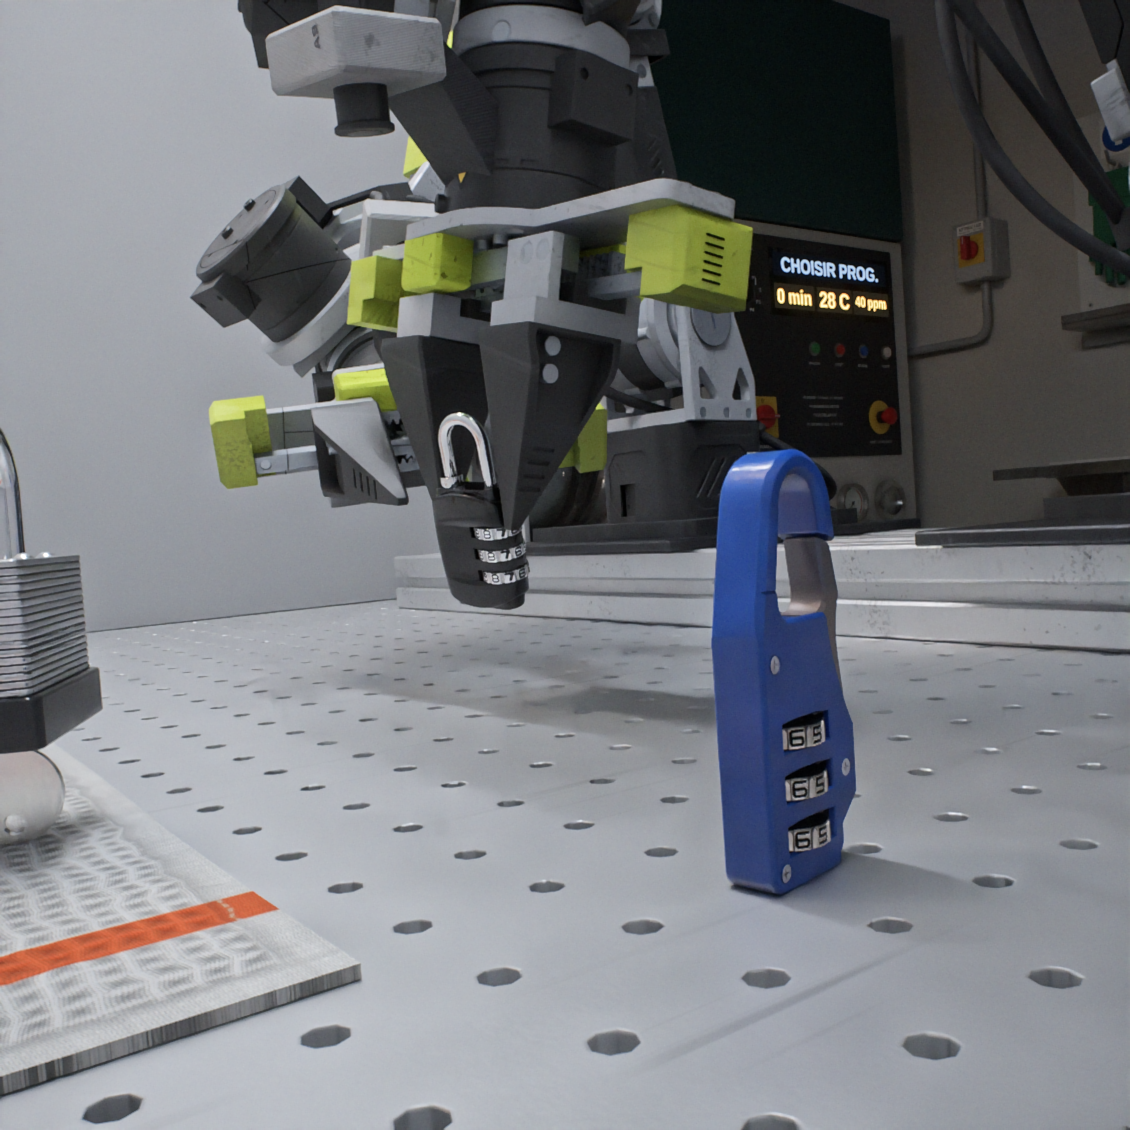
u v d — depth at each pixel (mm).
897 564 459
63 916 176
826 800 180
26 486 793
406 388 366
